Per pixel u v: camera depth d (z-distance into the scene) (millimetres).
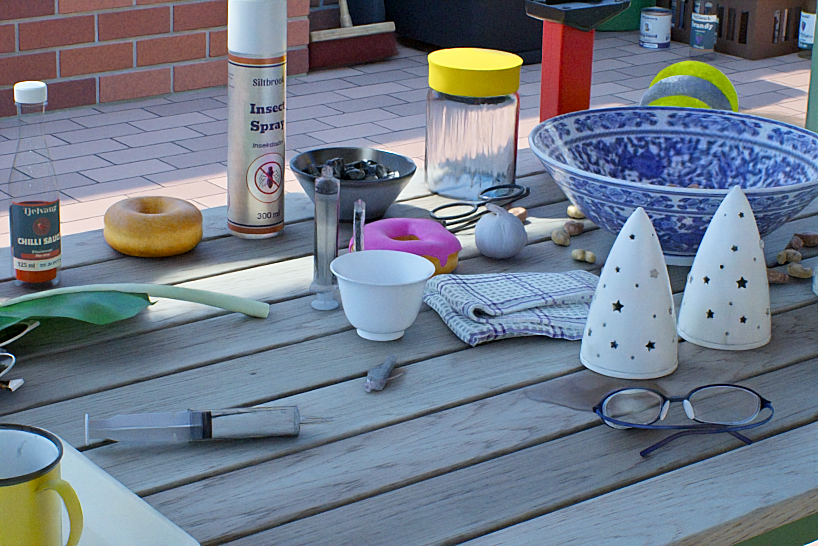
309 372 1558
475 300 1655
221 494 1343
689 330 1649
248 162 1850
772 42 6101
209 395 1507
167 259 1808
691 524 1323
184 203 1839
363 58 5785
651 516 1333
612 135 1970
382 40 5831
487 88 1977
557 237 1883
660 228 1766
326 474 1379
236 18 1811
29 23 5034
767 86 5733
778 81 5798
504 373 1570
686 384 1561
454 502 1343
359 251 1662
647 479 1401
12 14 4996
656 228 1768
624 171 1957
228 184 1875
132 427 1409
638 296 1554
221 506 1325
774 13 6051
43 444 1228
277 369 1562
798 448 1449
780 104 5530
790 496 1370
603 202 1770
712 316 1670
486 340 1633
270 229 1876
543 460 1414
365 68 5777
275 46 1820
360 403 1502
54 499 1196
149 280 1752
